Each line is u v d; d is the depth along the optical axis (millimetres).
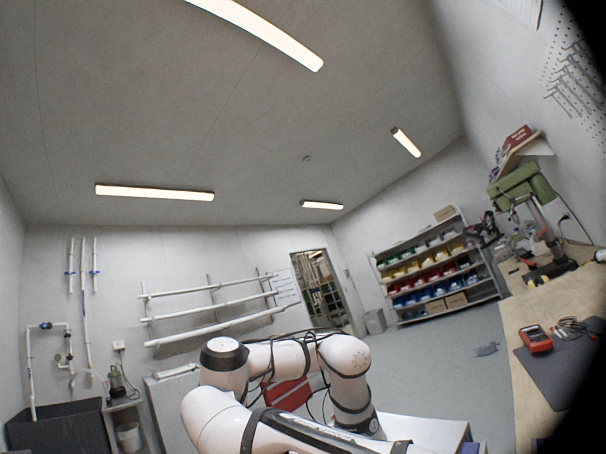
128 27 834
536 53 437
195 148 1787
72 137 1266
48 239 1937
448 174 3107
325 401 1994
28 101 917
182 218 2844
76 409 1296
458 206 2970
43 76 849
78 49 823
